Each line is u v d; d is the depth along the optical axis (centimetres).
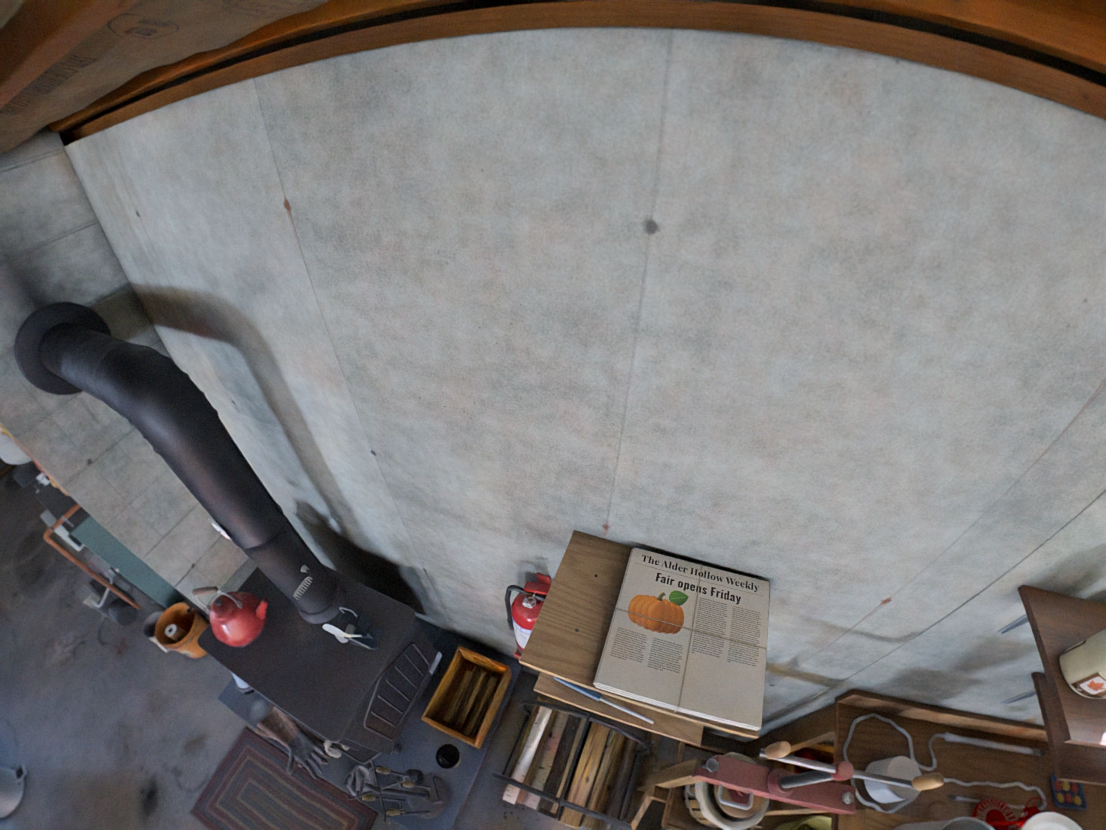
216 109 53.5
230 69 54.8
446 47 39.7
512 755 149.0
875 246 38.1
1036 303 33.5
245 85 49.4
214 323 94.4
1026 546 51.5
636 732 169.1
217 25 29.9
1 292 68.4
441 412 82.6
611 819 108.2
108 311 95.7
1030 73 25.7
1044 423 40.1
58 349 74.9
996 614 62.8
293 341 86.0
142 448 114.7
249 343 93.6
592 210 47.6
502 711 162.8
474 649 183.1
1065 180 25.9
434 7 49.3
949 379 42.9
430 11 49.8
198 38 32.4
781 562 75.5
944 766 85.3
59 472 90.4
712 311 50.3
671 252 47.5
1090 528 44.6
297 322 81.2
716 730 161.6
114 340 74.3
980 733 89.7
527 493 89.9
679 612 75.2
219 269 79.6
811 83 31.3
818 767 61.9
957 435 46.6
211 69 65.1
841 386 49.6
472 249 56.7
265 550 99.8
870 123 31.3
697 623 73.5
